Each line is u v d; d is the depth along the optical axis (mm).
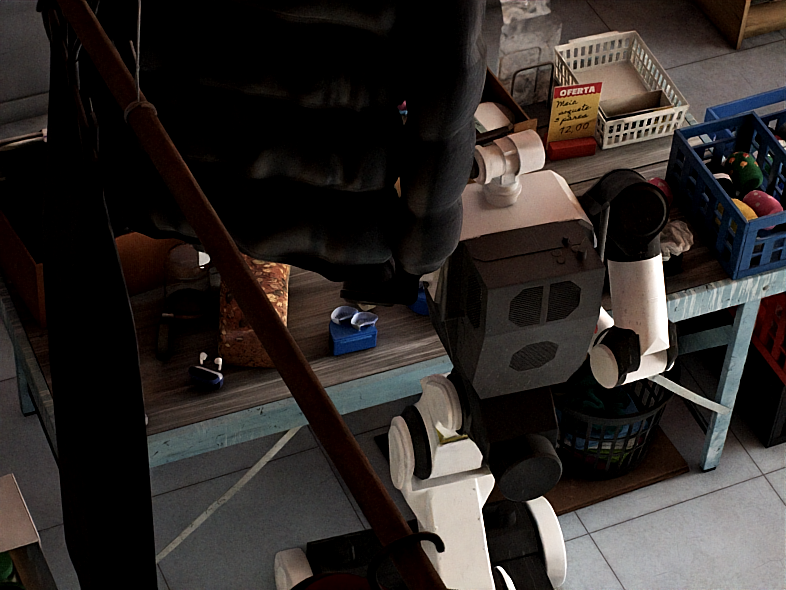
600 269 3299
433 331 4108
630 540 4607
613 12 5939
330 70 2530
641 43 4656
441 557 4036
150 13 2548
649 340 3501
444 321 3438
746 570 4565
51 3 2574
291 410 3963
